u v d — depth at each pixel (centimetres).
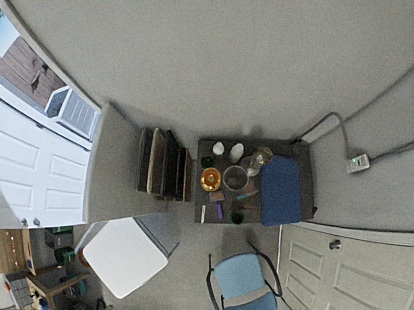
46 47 25.3
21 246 75.8
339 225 74.1
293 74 49.1
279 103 69.6
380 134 45.8
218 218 94.7
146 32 34.5
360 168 56.1
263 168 99.1
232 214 83.3
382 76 30.7
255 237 162.4
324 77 46.0
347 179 72.4
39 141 85.6
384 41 16.6
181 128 103.7
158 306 139.7
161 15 29.3
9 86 61.3
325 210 91.6
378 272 32.2
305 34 30.7
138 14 27.6
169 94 67.5
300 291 95.5
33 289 55.8
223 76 55.6
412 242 18.2
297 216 91.8
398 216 31.2
